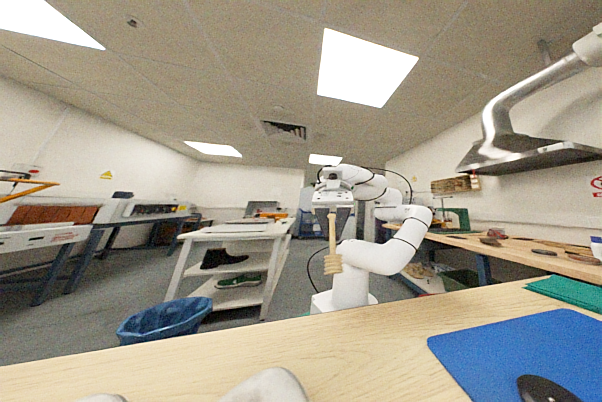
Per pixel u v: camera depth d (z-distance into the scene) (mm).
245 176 3926
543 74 855
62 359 200
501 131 977
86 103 1622
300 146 2700
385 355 213
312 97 1474
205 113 1765
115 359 201
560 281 425
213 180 3713
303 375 186
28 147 1452
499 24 864
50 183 1267
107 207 1480
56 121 1586
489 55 1040
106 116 1862
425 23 866
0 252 932
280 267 1669
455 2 775
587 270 528
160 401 159
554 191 1065
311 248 2762
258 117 1822
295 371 190
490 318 289
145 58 1103
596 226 866
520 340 238
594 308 313
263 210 3561
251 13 834
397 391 172
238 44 997
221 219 3562
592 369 196
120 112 1774
